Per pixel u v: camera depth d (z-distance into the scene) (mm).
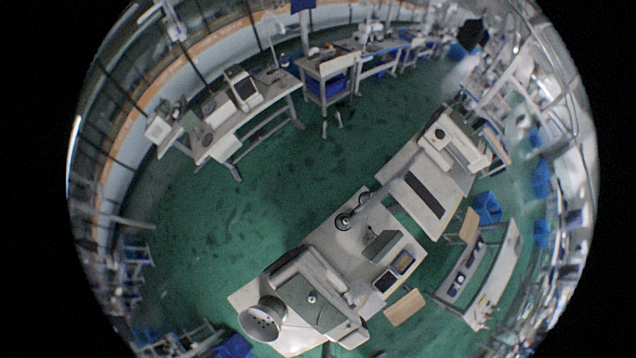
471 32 548
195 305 1041
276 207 1589
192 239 1401
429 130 828
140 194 1557
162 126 957
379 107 2065
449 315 1050
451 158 853
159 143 1027
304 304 391
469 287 1161
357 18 3209
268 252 1423
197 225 1473
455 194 859
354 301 591
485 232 1413
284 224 1530
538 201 1454
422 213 825
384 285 676
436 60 2878
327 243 778
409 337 1005
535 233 1151
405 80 2351
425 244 1436
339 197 1630
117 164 958
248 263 1367
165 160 1821
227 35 1710
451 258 1349
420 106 2116
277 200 1615
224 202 1594
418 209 834
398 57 1983
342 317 374
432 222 803
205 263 1310
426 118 2030
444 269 1310
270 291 672
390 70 2448
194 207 1553
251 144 1859
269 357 880
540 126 2201
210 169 1743
